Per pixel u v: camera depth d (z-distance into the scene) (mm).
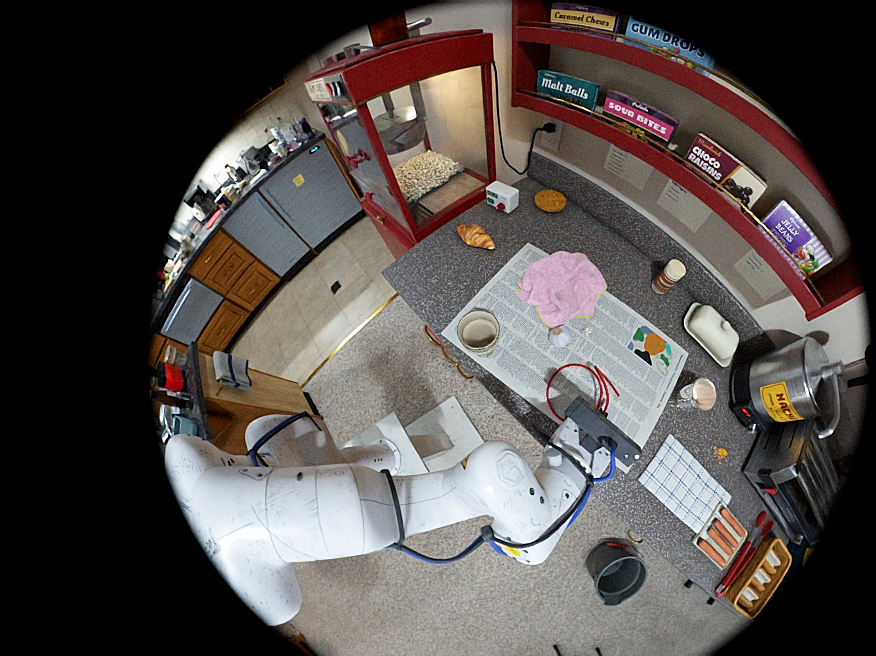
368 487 171
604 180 556
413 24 232
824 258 198
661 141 303
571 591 1055
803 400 281
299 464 300
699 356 535
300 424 365
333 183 1392
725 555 372
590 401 505
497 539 213
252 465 212
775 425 417
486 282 592
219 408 617
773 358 376
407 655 849
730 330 492
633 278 600
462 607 1021
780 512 344
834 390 215
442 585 1068
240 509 89
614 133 338
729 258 432
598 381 513
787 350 339
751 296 438
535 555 199
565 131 505
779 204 223
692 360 532
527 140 614
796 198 206
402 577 1072
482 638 941
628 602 1002
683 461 458
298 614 852
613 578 1026
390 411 1383
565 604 1026
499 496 208
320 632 823
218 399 611
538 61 325
